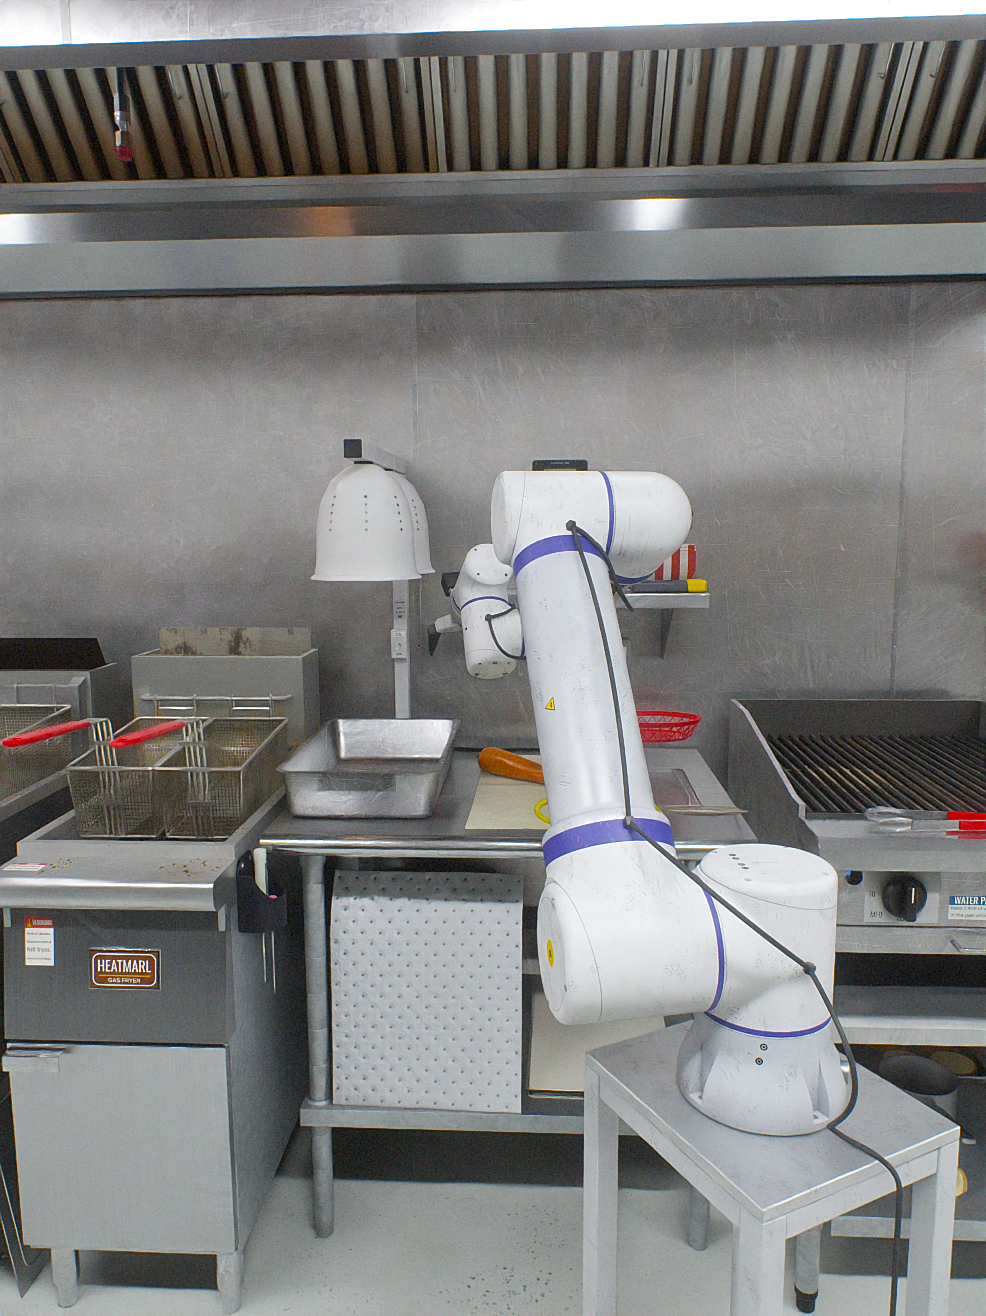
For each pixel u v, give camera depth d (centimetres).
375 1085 193.4
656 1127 112.4
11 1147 187.3
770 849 118.0
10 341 242.7
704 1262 191.7
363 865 243.2
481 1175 217.8
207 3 114.4
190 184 224.1
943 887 165.1
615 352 235.2
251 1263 192.1
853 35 114.9
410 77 205.4
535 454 239.7
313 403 240.8
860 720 235.1
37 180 225.2
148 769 182.5
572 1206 207.7
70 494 247.4
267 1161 190.7
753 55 199.9
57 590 251.1
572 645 122.6
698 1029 115.2
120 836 186.8
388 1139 230.8
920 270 227.7
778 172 217.3
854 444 235.3
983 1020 165.6
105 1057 167.3
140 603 250.4
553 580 127.4
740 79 205.6
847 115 208.6
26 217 231.3
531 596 128.7
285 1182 215.8
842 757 212.2
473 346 236.8
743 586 241.6
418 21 113.5
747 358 233.8
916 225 221.2
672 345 234.3
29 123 218.9
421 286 234.4
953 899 165.3
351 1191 212.8
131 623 251.3
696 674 245.3
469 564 191.0
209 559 247.8
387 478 189.2
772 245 225.4
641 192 221.9
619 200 223.6
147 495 246.3
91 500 247.3
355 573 185.4
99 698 228.2
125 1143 169.5
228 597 249.0
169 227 229.9
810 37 115.3
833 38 115.6
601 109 209.1
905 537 237.8
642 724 221.6
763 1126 107.7
